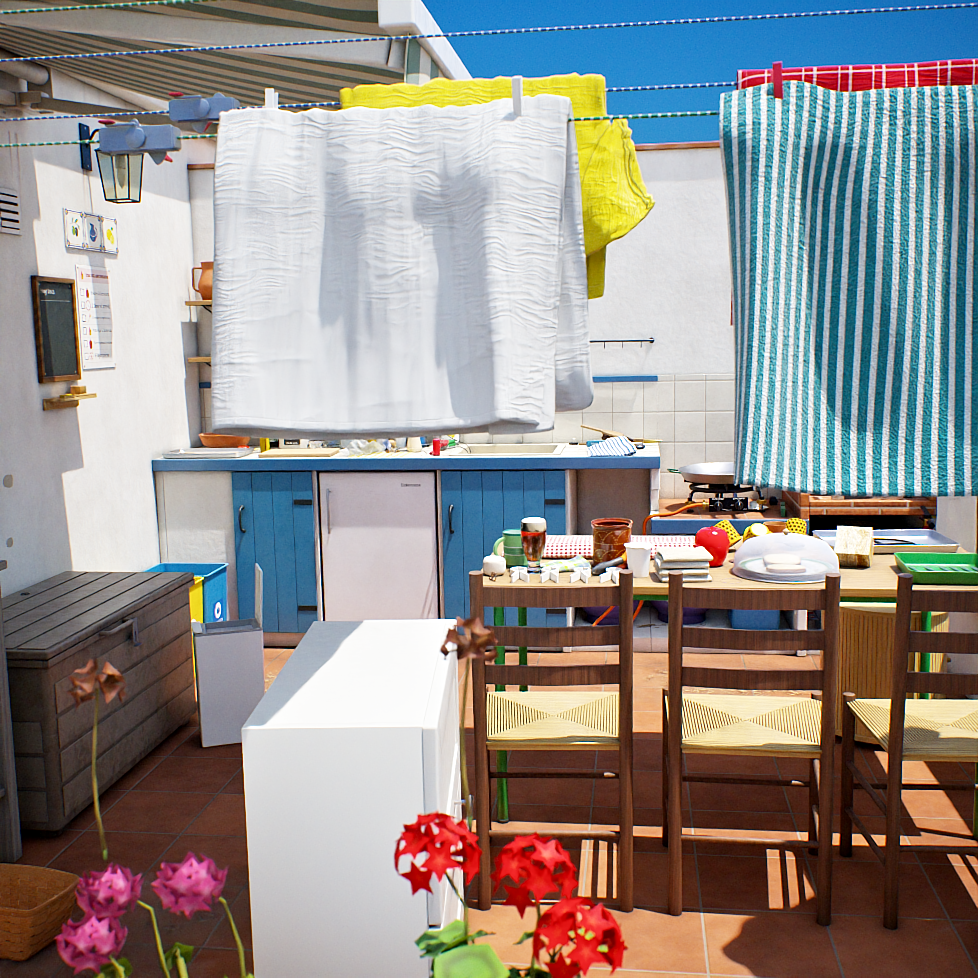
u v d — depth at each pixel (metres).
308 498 5.211
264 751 2.026
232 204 1.336
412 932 2.067
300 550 5.251
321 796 2.035
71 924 0.807
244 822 3.433
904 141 1.255
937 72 1.453
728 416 5.525
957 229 1.275
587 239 1.517
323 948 2.075
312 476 5.213
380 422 1.357
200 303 5.582
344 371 1.369
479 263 1.303
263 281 1.335
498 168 1.285
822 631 2.659
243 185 1.334
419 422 1.345
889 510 4.873
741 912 2.843
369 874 2.054
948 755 2.683
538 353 1.326
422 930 2.066
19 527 4.152
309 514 5.221
